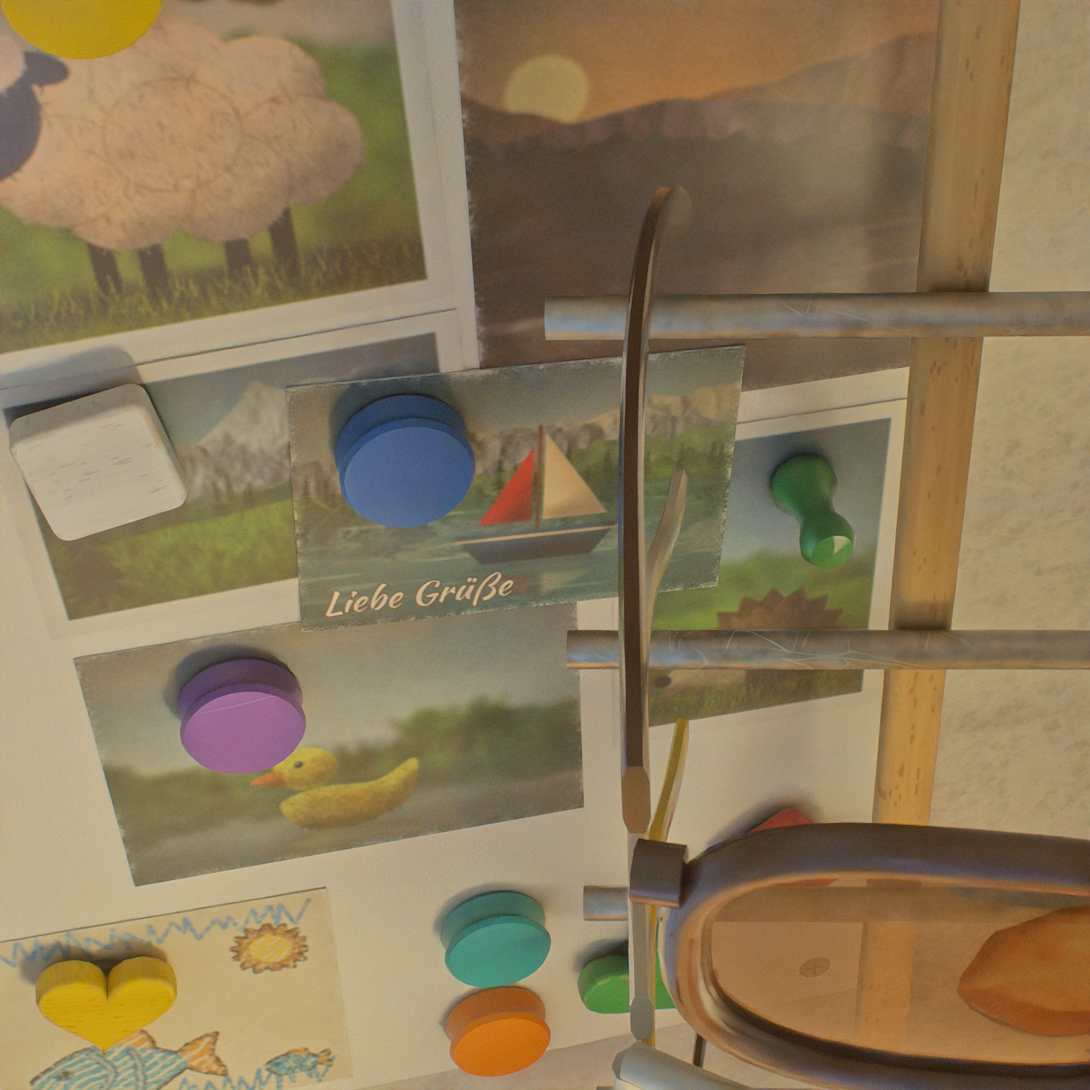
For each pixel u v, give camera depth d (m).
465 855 0.471
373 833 0.458
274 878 0.462
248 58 0.328
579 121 0.348
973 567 0.471
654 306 0.272
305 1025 0.500
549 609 0.423
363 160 0.345
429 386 0.378
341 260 0.357
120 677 0.412
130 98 0.329
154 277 0.352
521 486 0.399
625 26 0.338
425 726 0.439
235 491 0.386
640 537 0.222
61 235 0.342
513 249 0.363
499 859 0.474
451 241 0.360
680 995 0.206
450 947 0.478
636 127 0.351
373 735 0.437
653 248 0.265
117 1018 0.467
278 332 0.365
